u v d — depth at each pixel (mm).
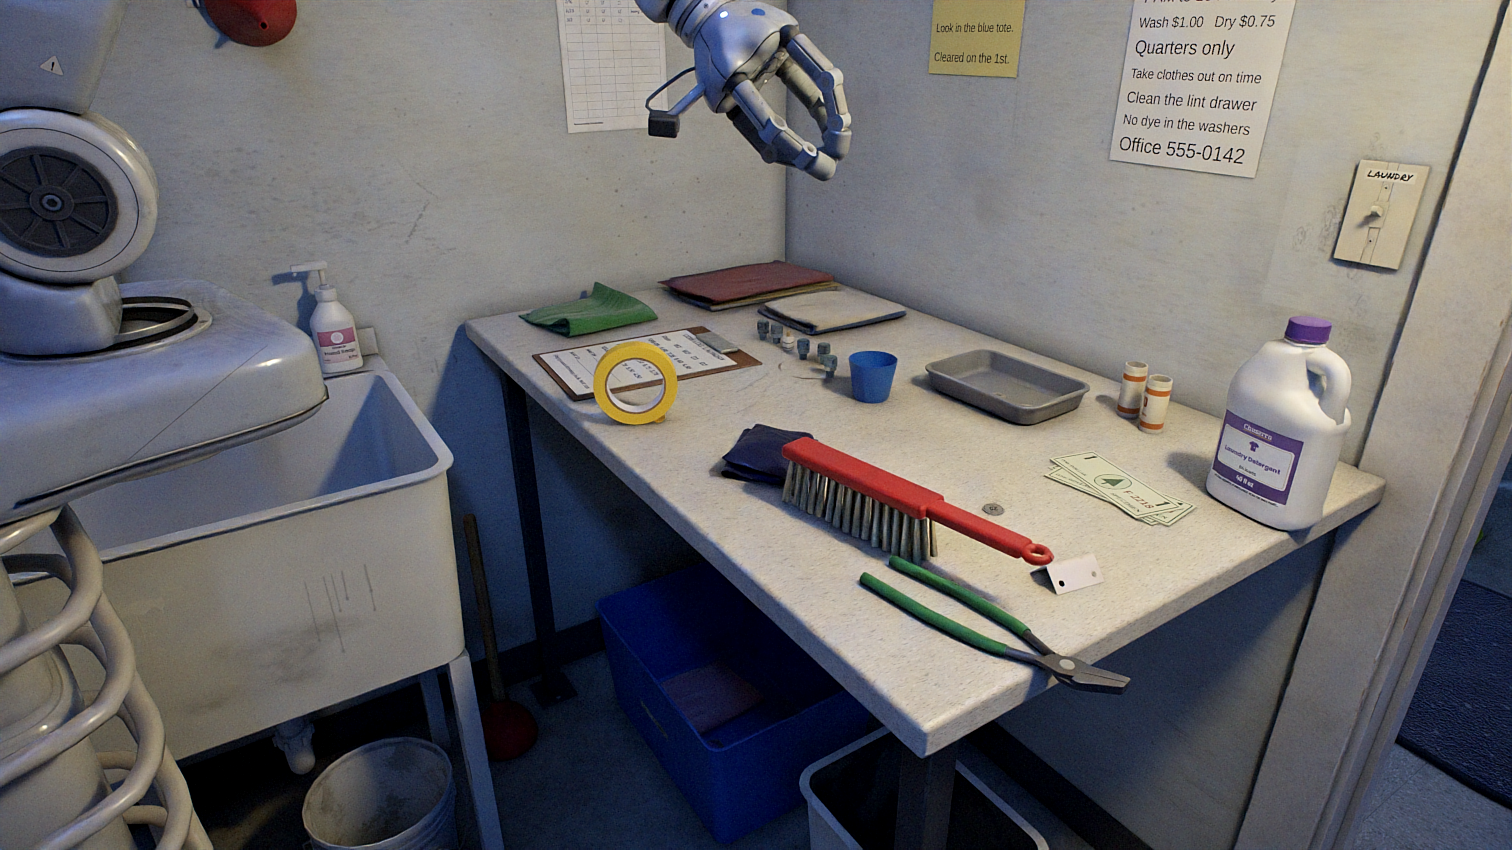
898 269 1704
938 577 839
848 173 1764
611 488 1992
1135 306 1283
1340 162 1012
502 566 1908
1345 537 1094
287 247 1461
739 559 890
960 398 1258
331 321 1465
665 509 1012
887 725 715
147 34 1266
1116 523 950
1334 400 872
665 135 748
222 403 614
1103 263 1311
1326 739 1176
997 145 1428
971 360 1356
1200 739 1364
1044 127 1343
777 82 1856
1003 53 1373
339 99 1427
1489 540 2576
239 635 1107
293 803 1723
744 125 775
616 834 1652
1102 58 1235
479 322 1626
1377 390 1035
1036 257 1414
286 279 1478
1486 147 886
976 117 1452
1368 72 968
